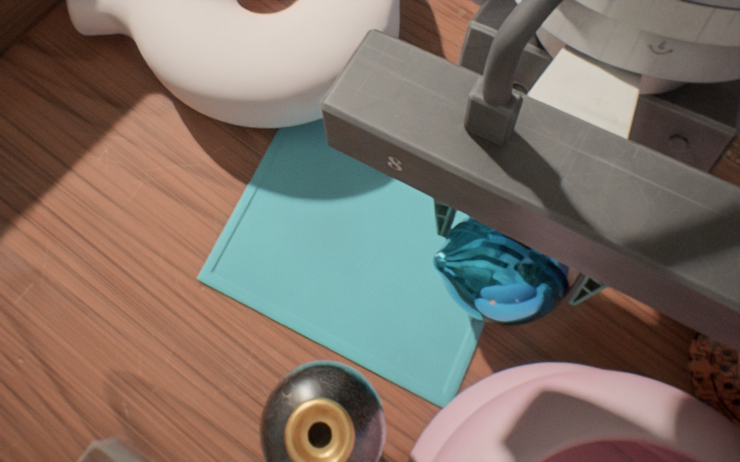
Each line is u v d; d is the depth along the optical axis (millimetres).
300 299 379
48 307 381
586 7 204
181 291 383
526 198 178
